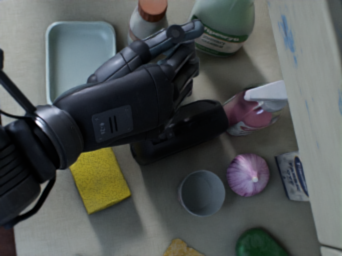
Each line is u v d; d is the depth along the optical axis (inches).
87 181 21.92
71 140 14.47
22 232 22.21
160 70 15.92
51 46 23.64
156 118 16.64
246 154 23.60
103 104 15.17
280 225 24.30
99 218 22.90
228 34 21.85
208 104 21.93
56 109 14.75
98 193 21.90
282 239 24.18
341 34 5.29
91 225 22.78
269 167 24.80
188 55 17.31
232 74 25.46
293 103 6.58
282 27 6.56
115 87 15.30
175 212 23.55
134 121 16.16
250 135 24.97
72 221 22.67
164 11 18.94
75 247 22.47
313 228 24.56
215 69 25.35
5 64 23.58
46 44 23.24
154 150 19.58
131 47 16.12
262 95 17.30
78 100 14.98
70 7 24.69
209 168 24.26
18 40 23.92
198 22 16.86
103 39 24.44
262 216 24.24
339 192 5.62
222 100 25.08
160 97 16.12
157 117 16.63
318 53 5.62
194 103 23.36
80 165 22.01
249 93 17.24
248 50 25.88
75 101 14.96
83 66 24.01
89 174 22.00
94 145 15.98
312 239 24.44
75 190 22.97
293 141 25.30
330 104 5.52
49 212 22.58
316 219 6.39
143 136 17.39
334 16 5.32
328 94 5.53
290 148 25.19
